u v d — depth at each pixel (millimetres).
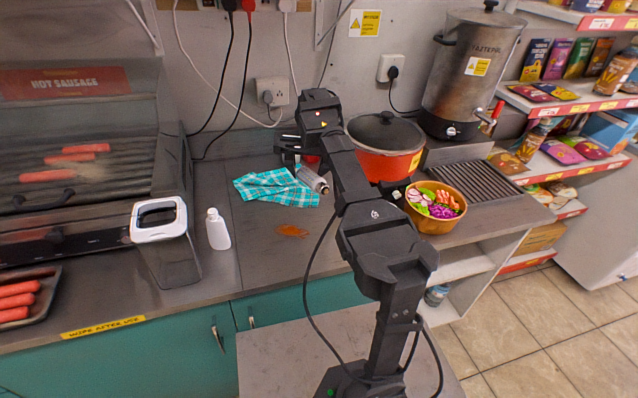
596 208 1667
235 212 933
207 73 953
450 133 1073
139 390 952
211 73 956
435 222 872
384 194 970
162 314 701
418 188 1000
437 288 1469
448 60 979
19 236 676
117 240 767
